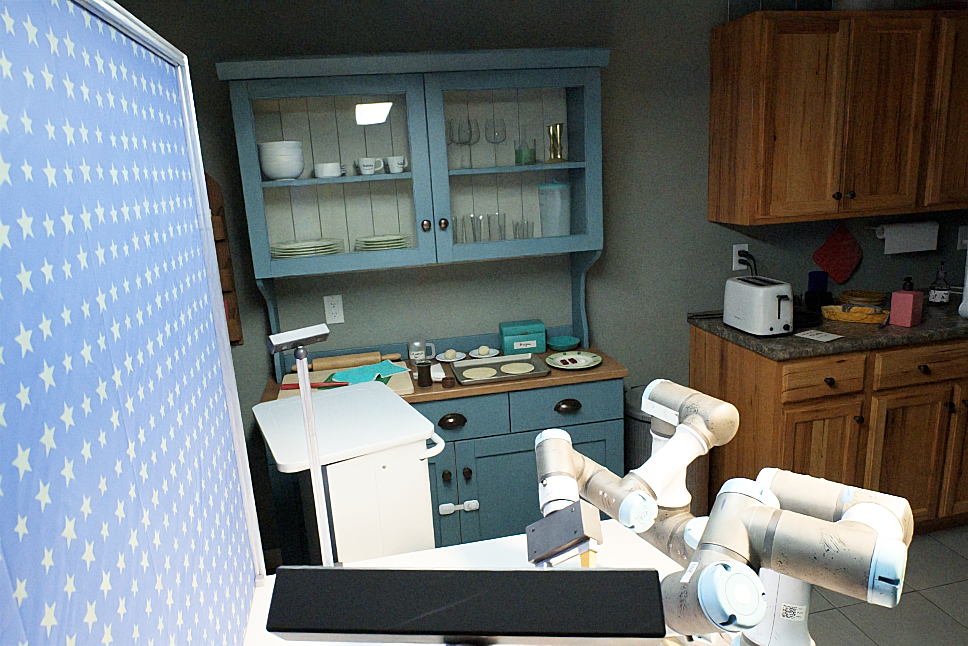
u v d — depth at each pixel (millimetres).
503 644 282
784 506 818
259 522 2659
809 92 2357
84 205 698
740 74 2395
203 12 2213
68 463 600
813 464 2355
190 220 1163
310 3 2270
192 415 1043
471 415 2258
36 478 539
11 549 490
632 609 264
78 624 583
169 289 988
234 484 1297
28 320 554
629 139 2595
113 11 794
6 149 545
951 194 2558
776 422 2298
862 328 2412
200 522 1022
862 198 2486
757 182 2400
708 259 2777
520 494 2372
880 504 750
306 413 1316
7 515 490
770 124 2348
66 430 603
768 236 2806
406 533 1631
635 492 1017
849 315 2499
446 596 275
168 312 970
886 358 2303
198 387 1099
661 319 2797
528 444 2324
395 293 2555
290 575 287
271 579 1415
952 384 2413
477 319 2642
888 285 2979
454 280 2588
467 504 2318
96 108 760
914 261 2977
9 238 536
